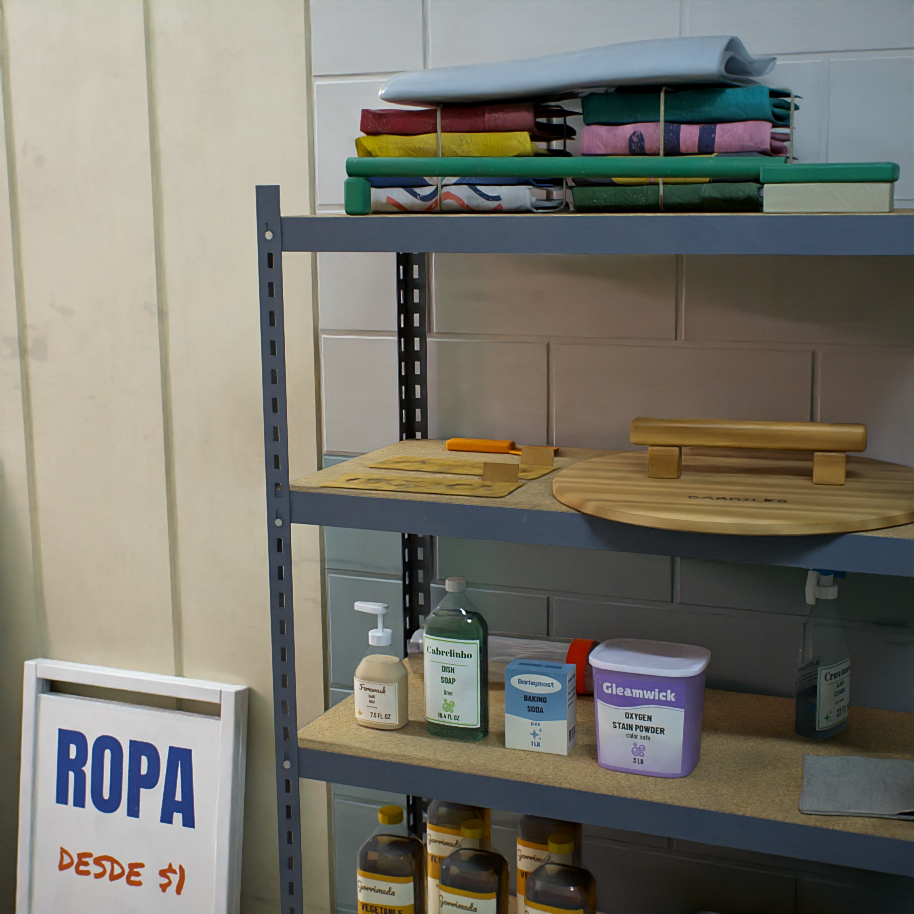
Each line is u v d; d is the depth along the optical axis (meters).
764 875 2.306
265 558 2.570
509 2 2.230
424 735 2.080
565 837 2.050
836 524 1.686
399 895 2.122
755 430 1.892
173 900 2.656
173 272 2.545
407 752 2.017
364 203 1.912
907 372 2.094
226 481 2.574
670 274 2.204
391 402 2.422
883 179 1.649
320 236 1.897
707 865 2.341
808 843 1.777
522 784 1.916
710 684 2.288
